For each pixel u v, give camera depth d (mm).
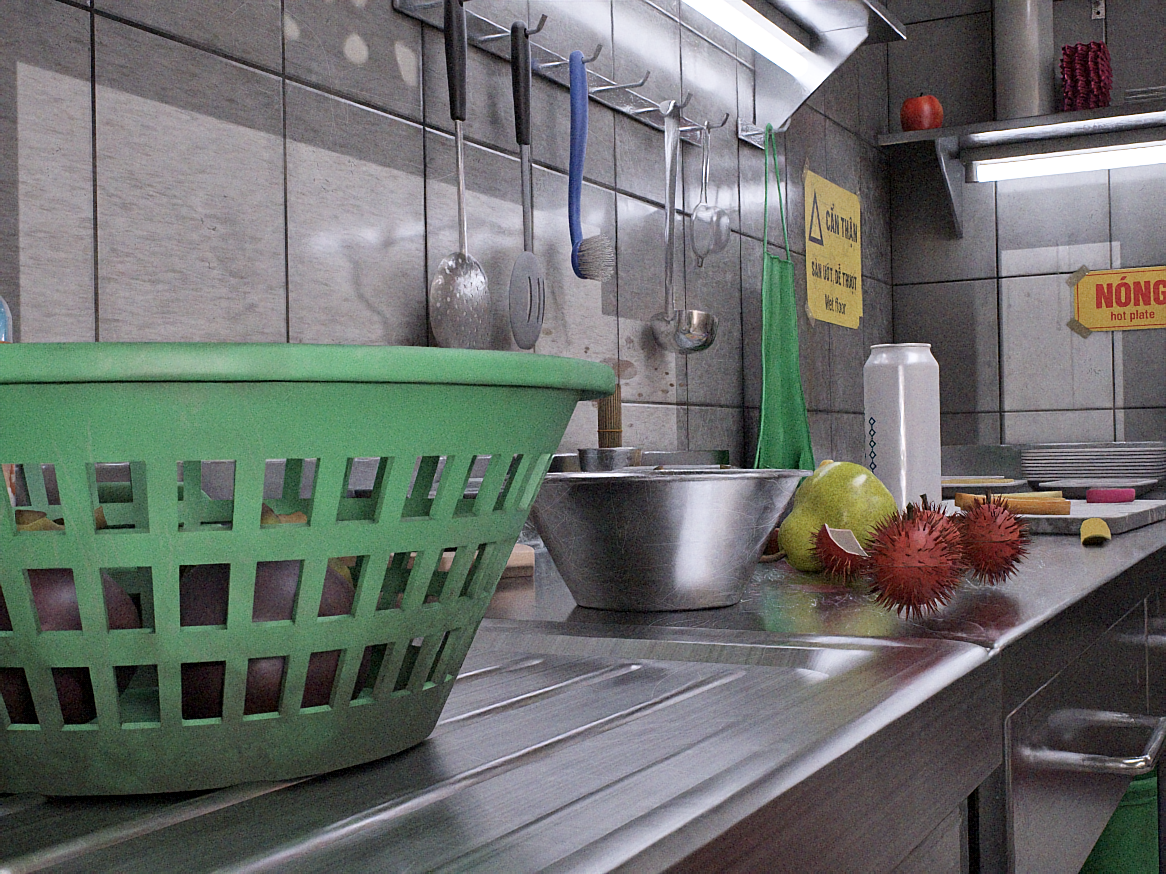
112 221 977
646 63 1755
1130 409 2519
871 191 2615
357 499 530
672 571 705
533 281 1391
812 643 574
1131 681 1026
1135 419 2515
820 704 438
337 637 360
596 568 715
